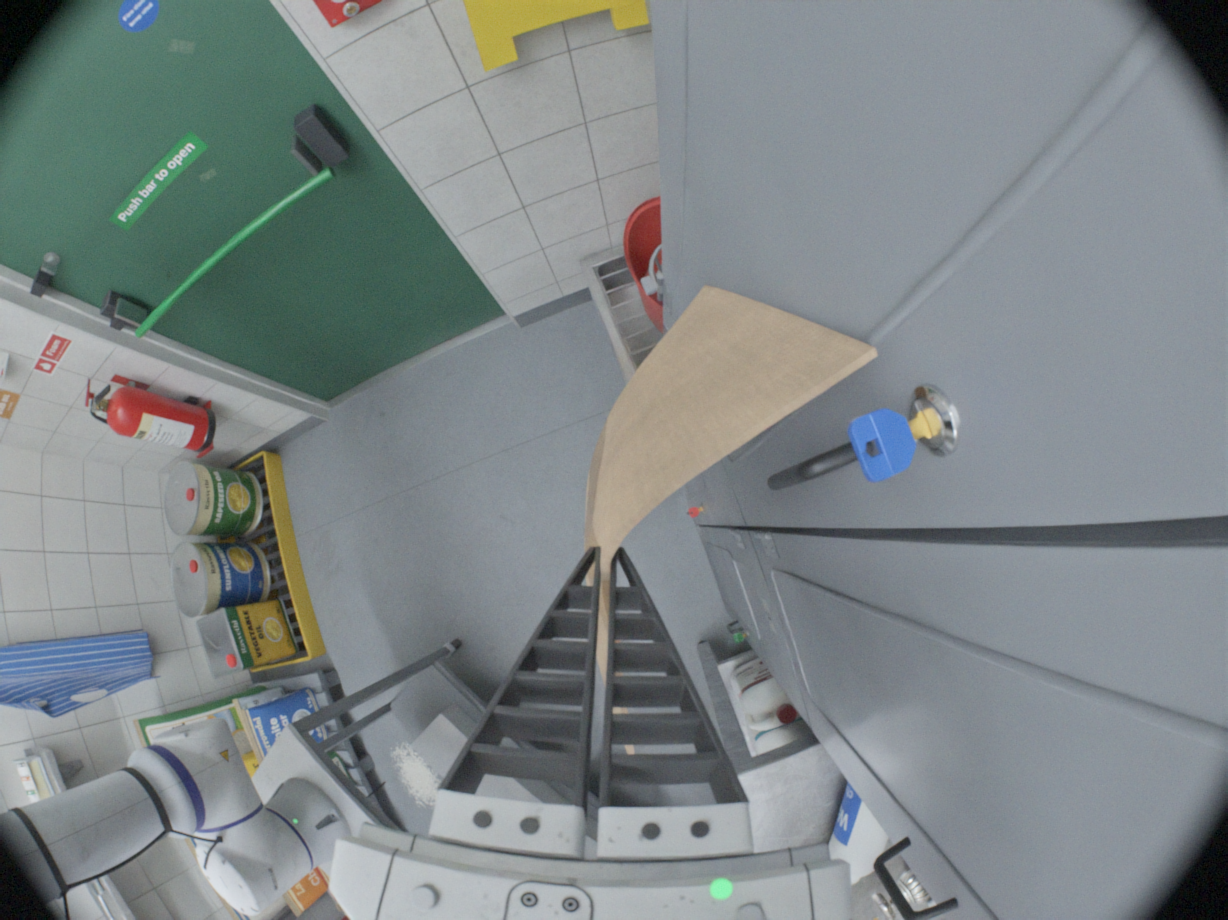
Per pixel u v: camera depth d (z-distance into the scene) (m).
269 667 1.481
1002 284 0.076
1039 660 0.090
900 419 0.126
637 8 0.511
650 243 1.175
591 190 1.043
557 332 1.608
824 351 0.155
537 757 0.096
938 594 0.150
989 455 0.103
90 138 0.300
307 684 1.402
